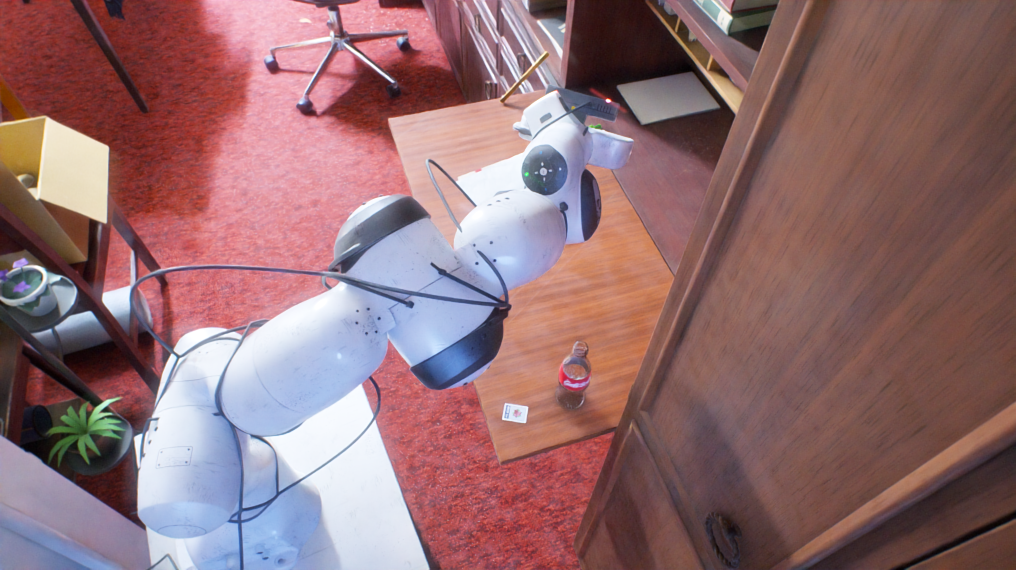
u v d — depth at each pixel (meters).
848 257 0.463
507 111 1.565
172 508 0.676
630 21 1.518
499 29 1.973
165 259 2.240
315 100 2.763
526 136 1.112
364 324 0.624
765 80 0.504
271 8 3.170
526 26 1.784
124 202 2.393
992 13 0.325
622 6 1.479
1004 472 0.382
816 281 0.503
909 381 0.436
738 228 0.588
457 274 0.665
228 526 0.921
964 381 0.394
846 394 0.501
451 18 2.589
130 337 1.826
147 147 2.570
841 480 0.532
